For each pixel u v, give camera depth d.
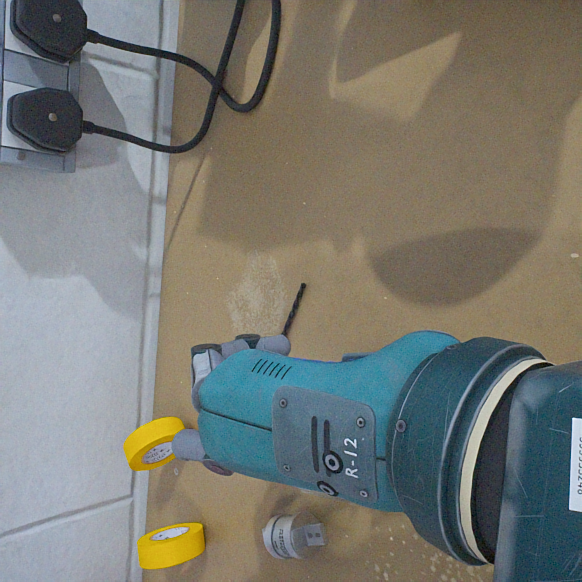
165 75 0.505
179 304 0.499
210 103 0.434
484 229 0.259
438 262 0.279
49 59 0.389
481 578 0.260
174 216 0.507
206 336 0.461
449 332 0.274
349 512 0.328
